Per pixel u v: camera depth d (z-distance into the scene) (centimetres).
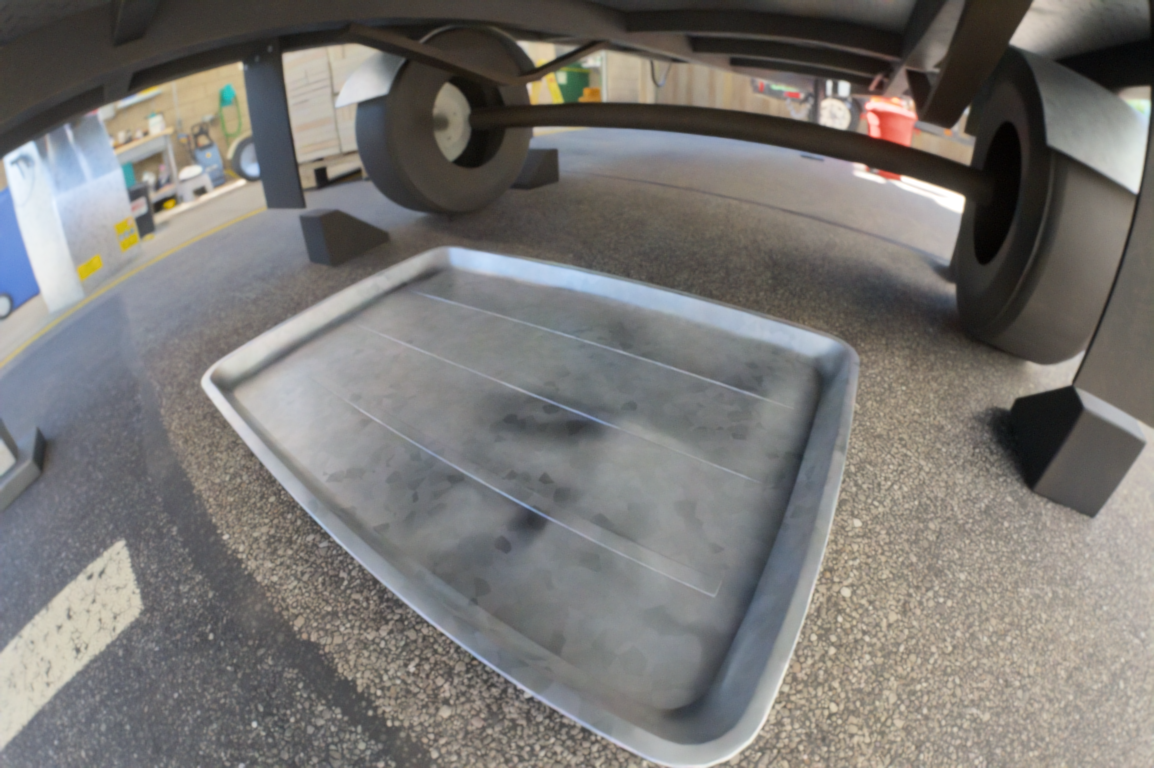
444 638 22.5
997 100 34.1
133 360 51.4
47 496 27.0
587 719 16.6
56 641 15.4
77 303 94.5
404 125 68.4
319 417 37.8
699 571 25.2
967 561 23.1
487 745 17.7
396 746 17.2
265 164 59.4
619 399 38.8
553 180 116.9
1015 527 24.3
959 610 20.4
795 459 32.2
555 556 26.6
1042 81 19.8
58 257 86.5
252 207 159.9
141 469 32.0
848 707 17.5
